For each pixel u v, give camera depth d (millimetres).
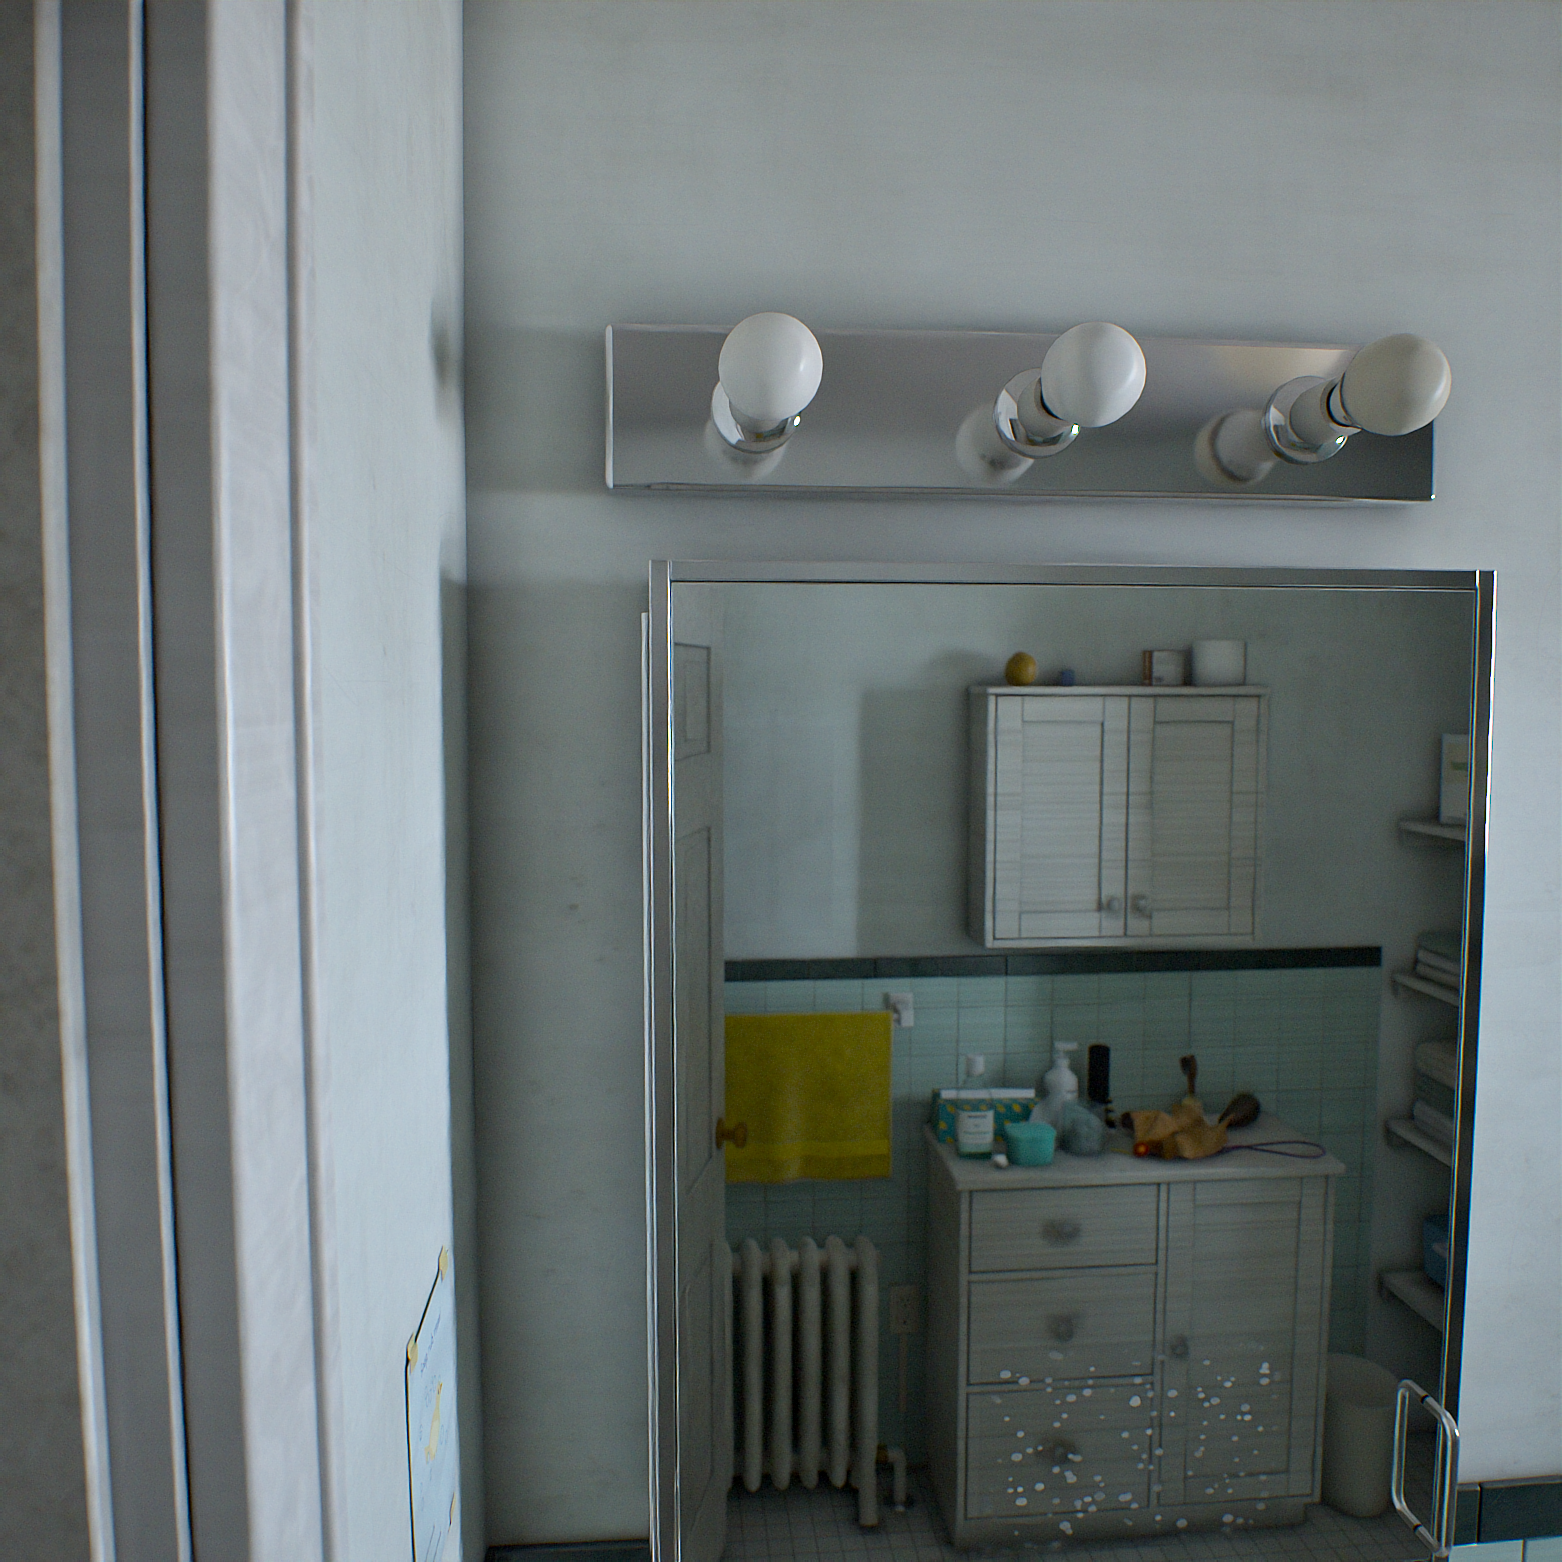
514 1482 938
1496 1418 1004
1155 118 914
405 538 678
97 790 332
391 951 637
